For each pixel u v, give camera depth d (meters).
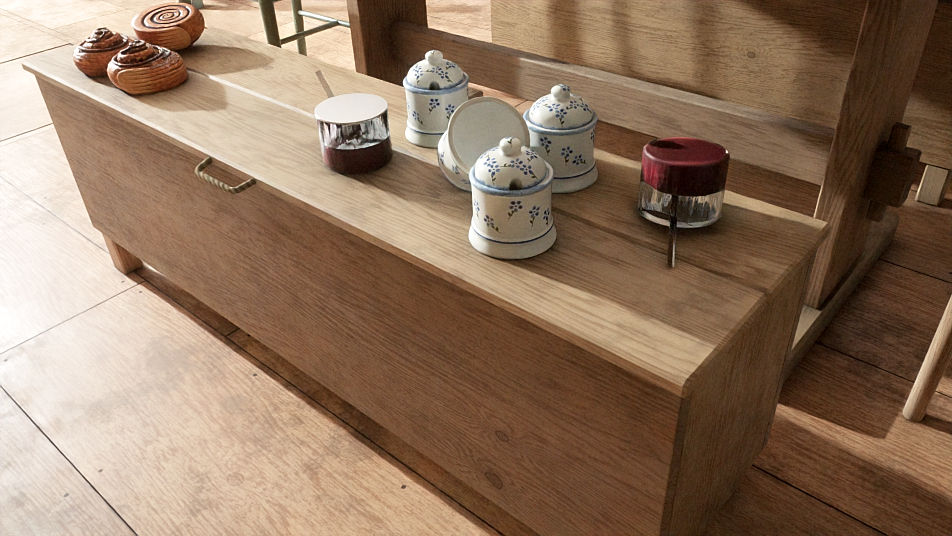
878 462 1.111
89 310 1.489
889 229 1.511
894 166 1.201
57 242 1.701
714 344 0.666
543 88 1.604
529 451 0.853
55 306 1.504
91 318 1.468
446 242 0.816
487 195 0.756
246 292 1.184
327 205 0.891
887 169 1.210
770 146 1.324
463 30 2.803
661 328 0.686
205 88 1.211
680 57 1.916
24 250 1.679
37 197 1.877
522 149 0.771
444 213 0.866
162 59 1.214
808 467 1.109
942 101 1.568
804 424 1.177
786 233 0.804
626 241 0.804
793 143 1.294
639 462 0.732
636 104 1.468
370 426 1.209
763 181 1.800
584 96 1.542
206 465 1.157
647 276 0.751
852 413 1.191
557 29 2.128
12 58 2.745
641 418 0.701
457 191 0.906
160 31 1.304
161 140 1.134
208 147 1.033
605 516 0.812
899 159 1.191
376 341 0.974
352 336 1.012
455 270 0.774
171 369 1.338
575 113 0.856
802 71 1.730
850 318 1.379
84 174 1.445
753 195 1.749
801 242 0.789
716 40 1.832
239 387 1.294
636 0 1.925
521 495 0.909
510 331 0.774
